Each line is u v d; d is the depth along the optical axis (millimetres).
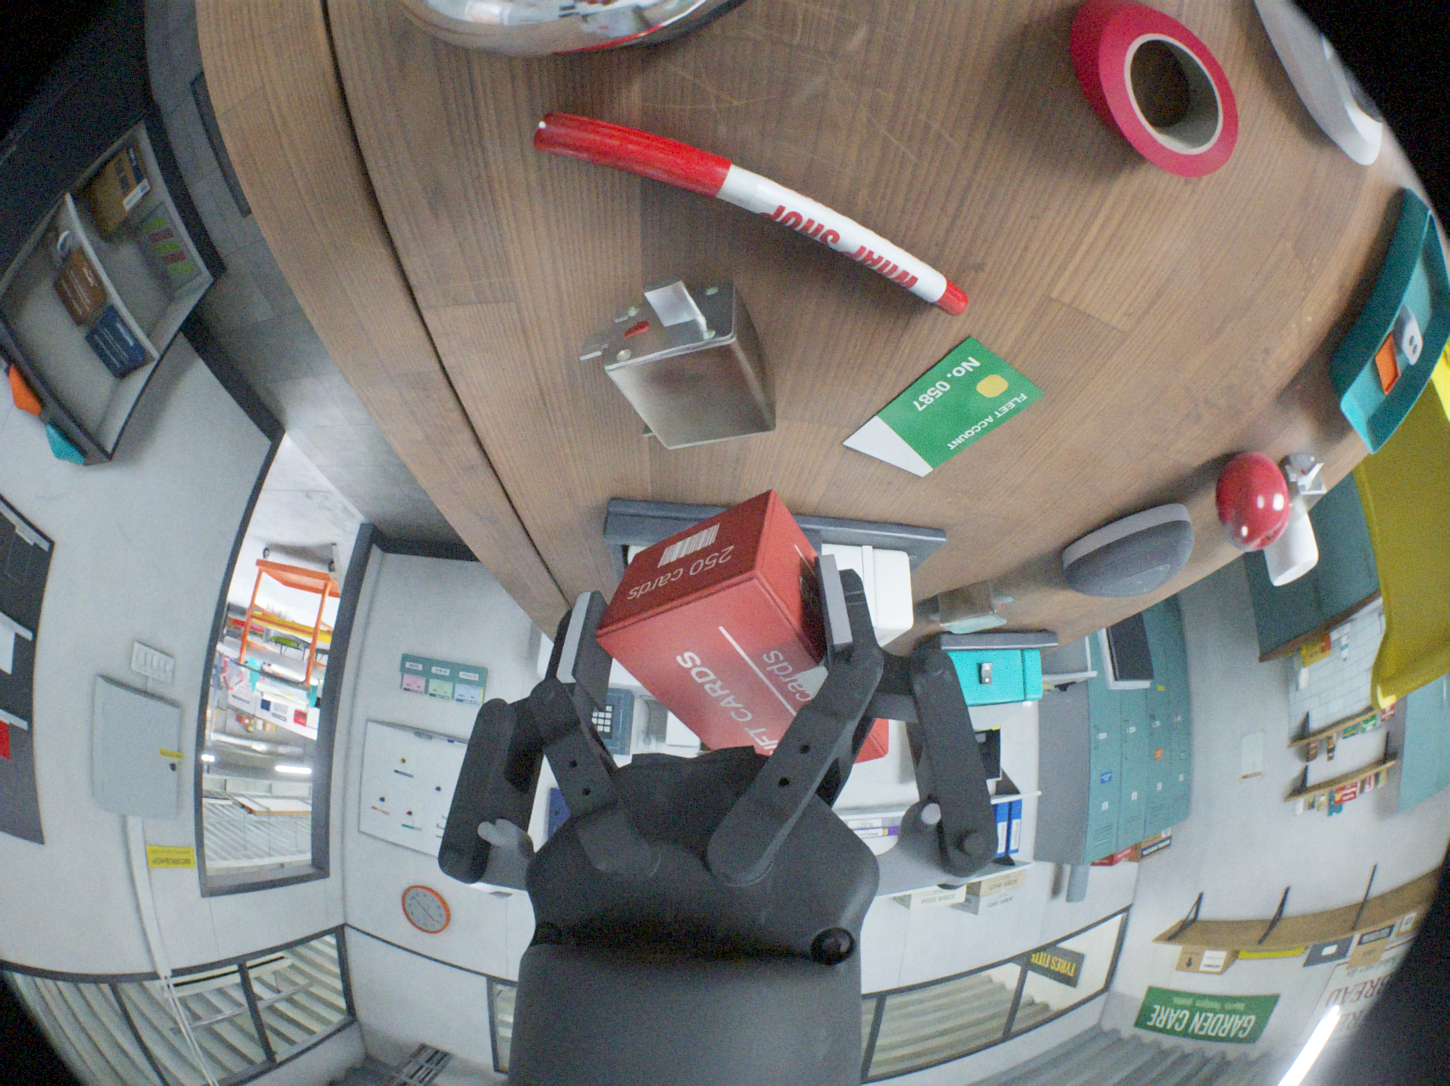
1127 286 113
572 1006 57
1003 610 388
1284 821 857
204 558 1261
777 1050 50
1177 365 134
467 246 136
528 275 151
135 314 630
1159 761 1966
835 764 116
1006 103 72
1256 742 1369
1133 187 76
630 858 94
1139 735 2040
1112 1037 1205
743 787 110
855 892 84
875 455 237
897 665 127
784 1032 53
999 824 2066
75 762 404
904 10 54
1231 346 108
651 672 169
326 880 1810
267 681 8733
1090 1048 1226
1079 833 1891
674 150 99
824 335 172
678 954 80
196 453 1155
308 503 2405
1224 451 169
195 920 729
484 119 92
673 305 146
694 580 151
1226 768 1586
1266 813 1056
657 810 110
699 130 101
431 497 308
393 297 153
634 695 2437
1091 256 109
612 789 110
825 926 80
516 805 133
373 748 2314
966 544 320
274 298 1030
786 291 155
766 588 138
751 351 160
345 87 66
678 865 98
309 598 4707
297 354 1291
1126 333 132
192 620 1185
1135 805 1869
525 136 100
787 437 233
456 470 275
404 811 2199
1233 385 126
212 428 1224
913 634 537
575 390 210
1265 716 1348
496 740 134
